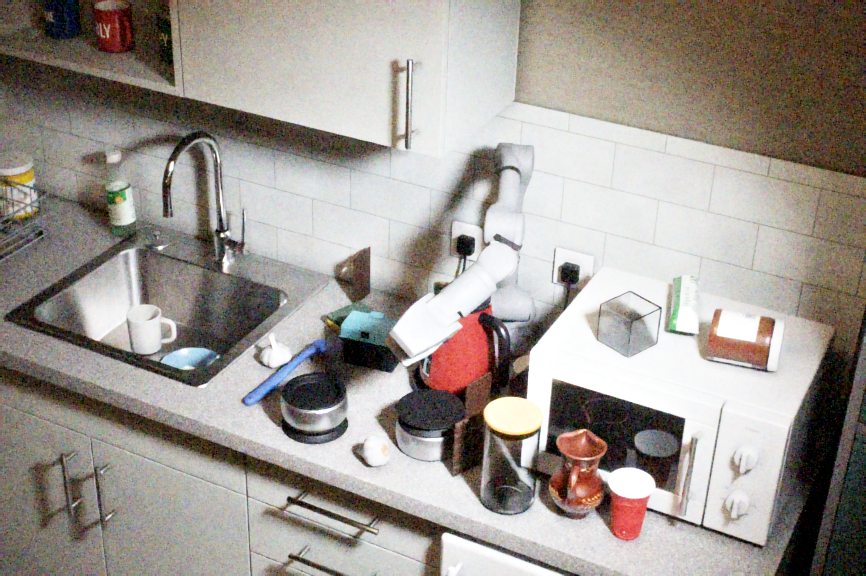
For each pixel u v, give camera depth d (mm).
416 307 2329
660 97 2507
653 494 2347
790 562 2454
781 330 2245
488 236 2392
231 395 2660
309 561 2611
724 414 2204
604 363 2312
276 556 2714
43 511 3037
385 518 2513
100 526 2959
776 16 2336
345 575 2579
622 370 2291
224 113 3023
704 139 2502
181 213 3226
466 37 2367
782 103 2400
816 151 2409
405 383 2712
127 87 3129
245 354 2791
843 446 2129
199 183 3154
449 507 2376
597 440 2314
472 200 2805
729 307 2481
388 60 2360
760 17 2350
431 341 2309
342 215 2990
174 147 3142
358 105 2434
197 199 3180
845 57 2310
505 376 2571
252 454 2551
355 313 2775
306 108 2493
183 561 2870
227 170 3094
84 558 3042
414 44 2320
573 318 2433
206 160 3112
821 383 2430
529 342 2839
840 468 2149
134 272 3194
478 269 2362
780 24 2339
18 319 2884
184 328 3191
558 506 2386
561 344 2355
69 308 3025
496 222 2386
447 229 2869
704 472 2274
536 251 2785
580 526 2340
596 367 2297
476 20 2388
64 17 2785
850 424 2105
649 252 2658
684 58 2451
